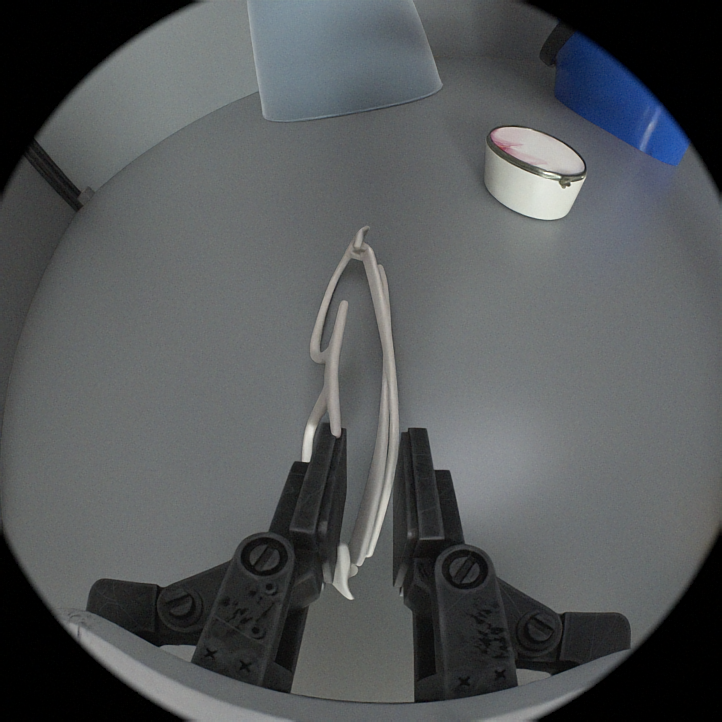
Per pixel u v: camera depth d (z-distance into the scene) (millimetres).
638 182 143
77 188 349
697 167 148
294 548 53
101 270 212
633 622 52
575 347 110
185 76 270
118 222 248
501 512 93
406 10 133
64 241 322
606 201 138
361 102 214
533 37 247
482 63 296
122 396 144
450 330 123
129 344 159
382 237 149
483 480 99
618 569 69
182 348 147
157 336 155
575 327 113
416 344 124
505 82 243
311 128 224
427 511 55
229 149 243
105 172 363
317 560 53
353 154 188
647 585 59
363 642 81
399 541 63
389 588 90
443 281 133
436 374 118
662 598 51
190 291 162
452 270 134
